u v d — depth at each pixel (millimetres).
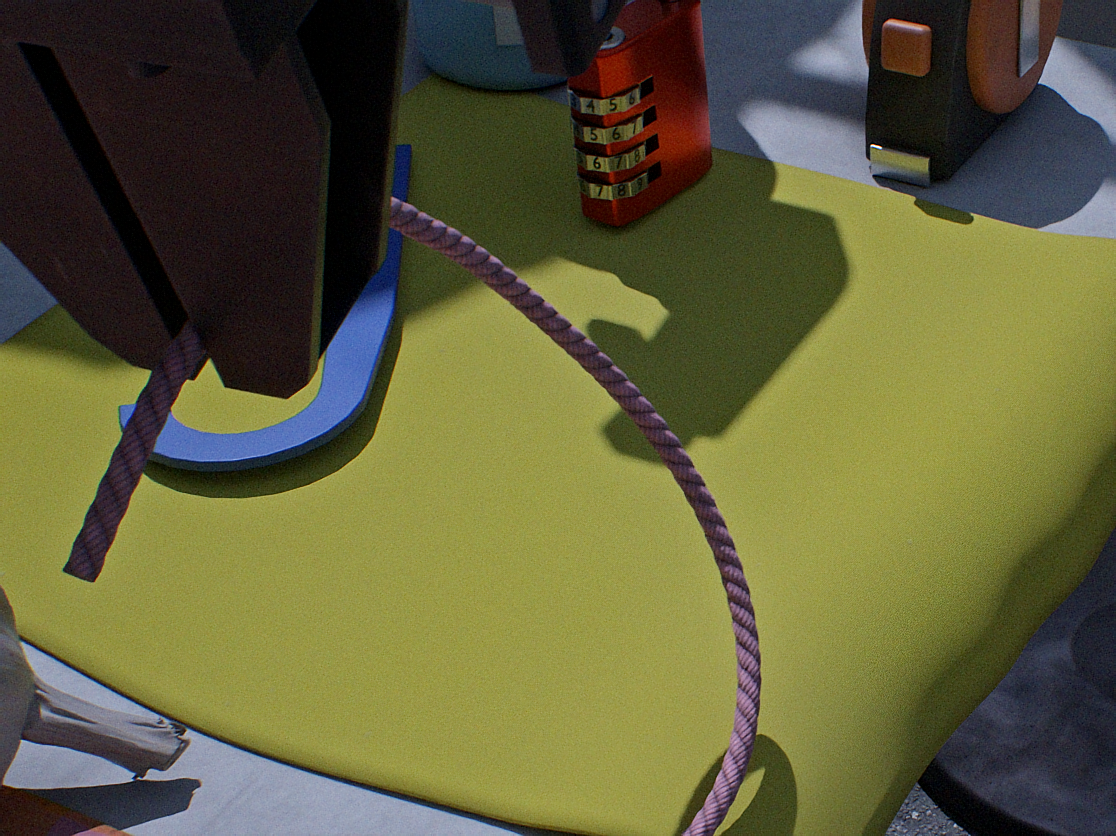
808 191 624
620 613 488
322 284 319
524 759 453
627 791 440
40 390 553
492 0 267
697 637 477
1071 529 533
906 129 624
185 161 303
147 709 468
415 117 657
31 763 456
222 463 520
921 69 610
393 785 448
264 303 323
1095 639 1370
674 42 598
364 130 322
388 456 533
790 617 478
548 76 666
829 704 465
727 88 673
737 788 434
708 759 446
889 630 483
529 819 439
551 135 649
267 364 335
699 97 614
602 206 604
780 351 565
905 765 476
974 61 615
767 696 461
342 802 447
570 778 447
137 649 480
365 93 315
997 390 544
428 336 571
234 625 486
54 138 308
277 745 457
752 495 520
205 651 479
